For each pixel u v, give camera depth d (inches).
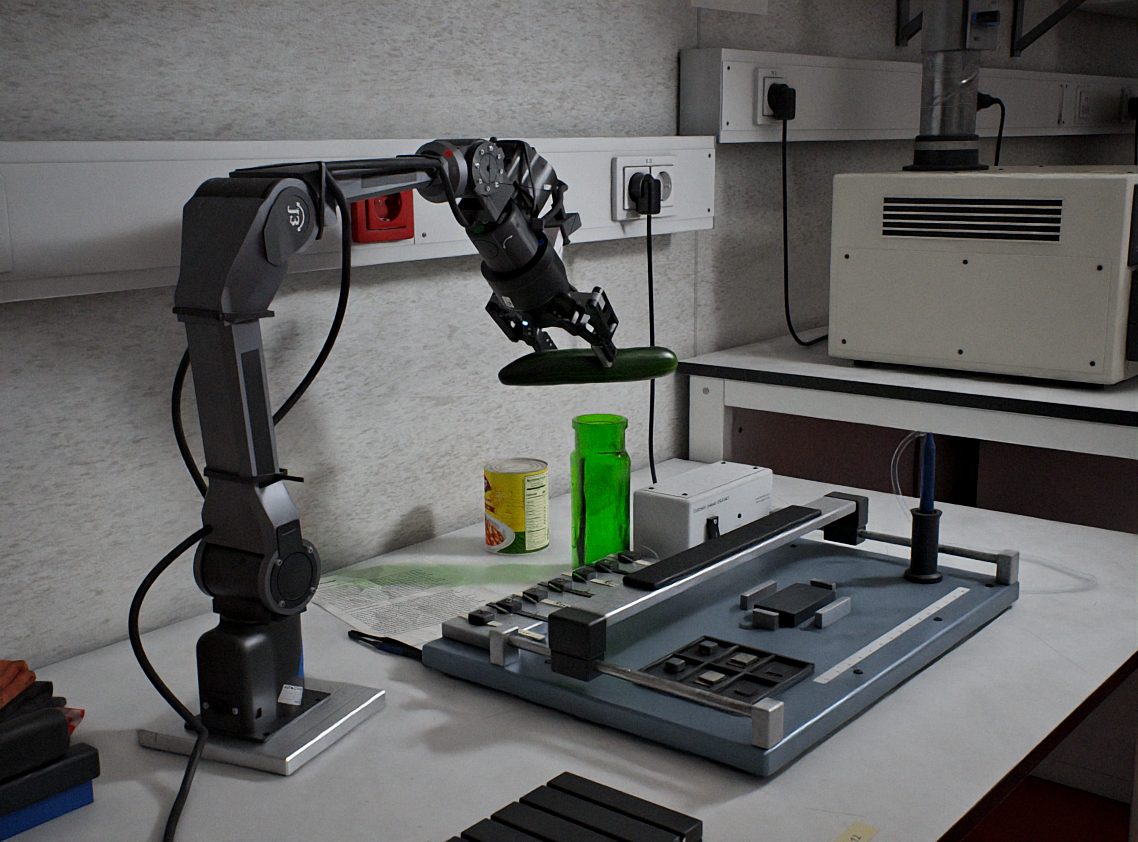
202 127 51.64
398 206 55.64
